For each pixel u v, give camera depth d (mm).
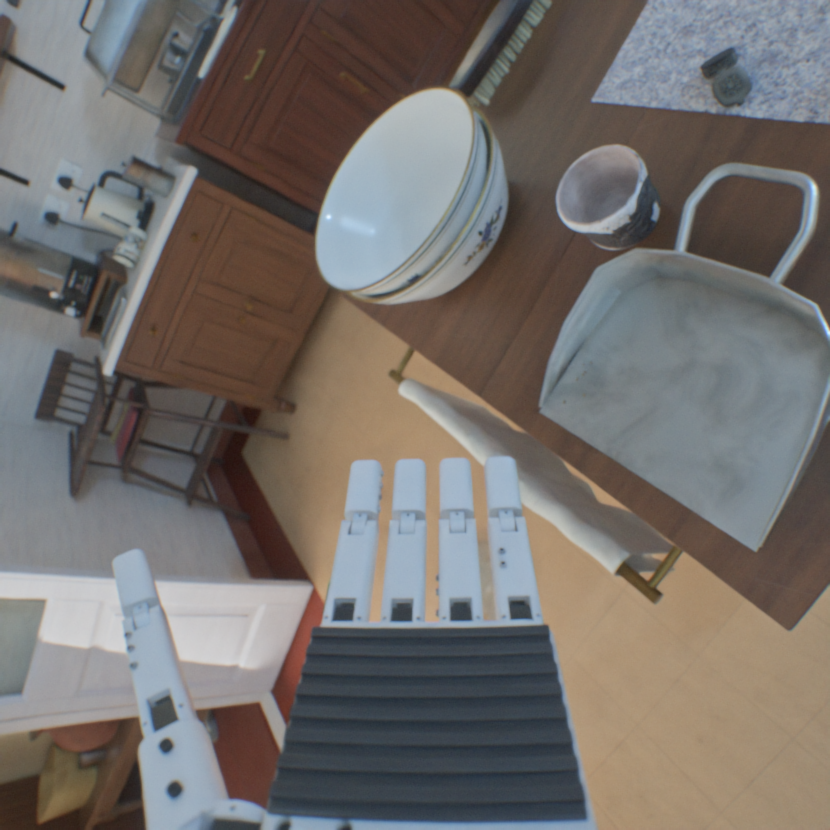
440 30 1655
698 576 959
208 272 1688
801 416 292
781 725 792
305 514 1953
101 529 1714
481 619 164
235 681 1716
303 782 106
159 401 2284
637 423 370
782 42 347
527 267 482
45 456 1878
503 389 469
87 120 1611
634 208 349
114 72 1304
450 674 133
